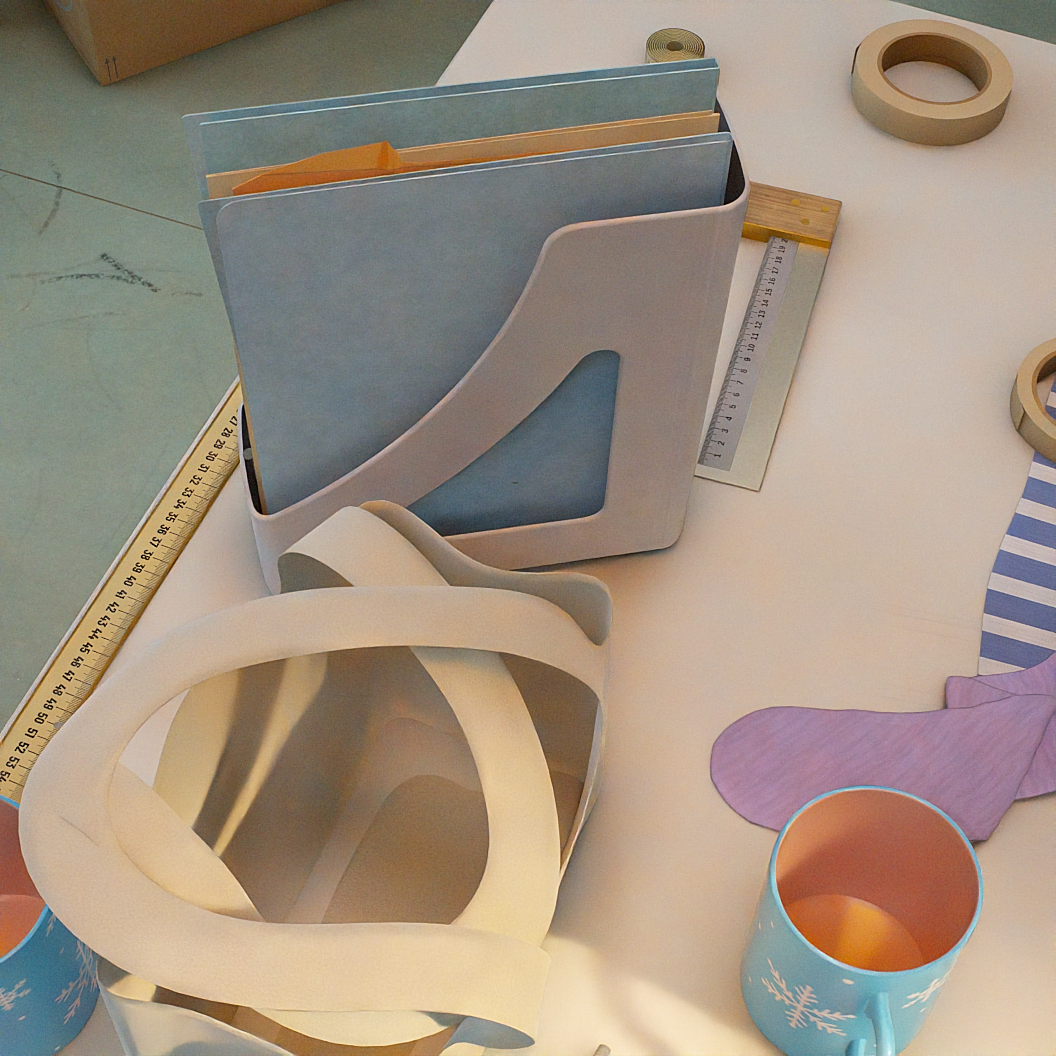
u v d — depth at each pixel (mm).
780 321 1172
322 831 956
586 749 962
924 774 978
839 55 1340
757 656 1027
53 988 837
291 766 902
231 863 864
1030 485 1101
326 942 614
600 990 908
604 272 844
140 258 2248
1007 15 2562
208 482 1093
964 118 1264
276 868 918
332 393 913
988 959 920
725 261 856
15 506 2018
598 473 1011
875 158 1274
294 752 901
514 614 751
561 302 857
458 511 1017
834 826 869
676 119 818
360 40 2503
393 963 615
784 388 1140
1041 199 1253
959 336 1174
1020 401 1116
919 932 908
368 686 962
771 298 1183
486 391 904
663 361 909
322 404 918
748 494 1095
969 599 1052
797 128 1291
